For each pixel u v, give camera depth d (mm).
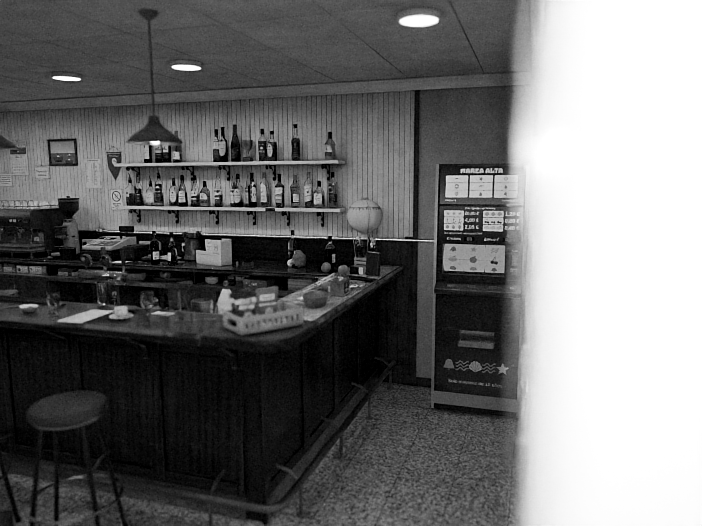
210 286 4757
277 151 5019
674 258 182
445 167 4157
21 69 4154
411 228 4741
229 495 2976
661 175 180
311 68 4156
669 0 173
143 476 3132
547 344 305
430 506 3090
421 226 4713
